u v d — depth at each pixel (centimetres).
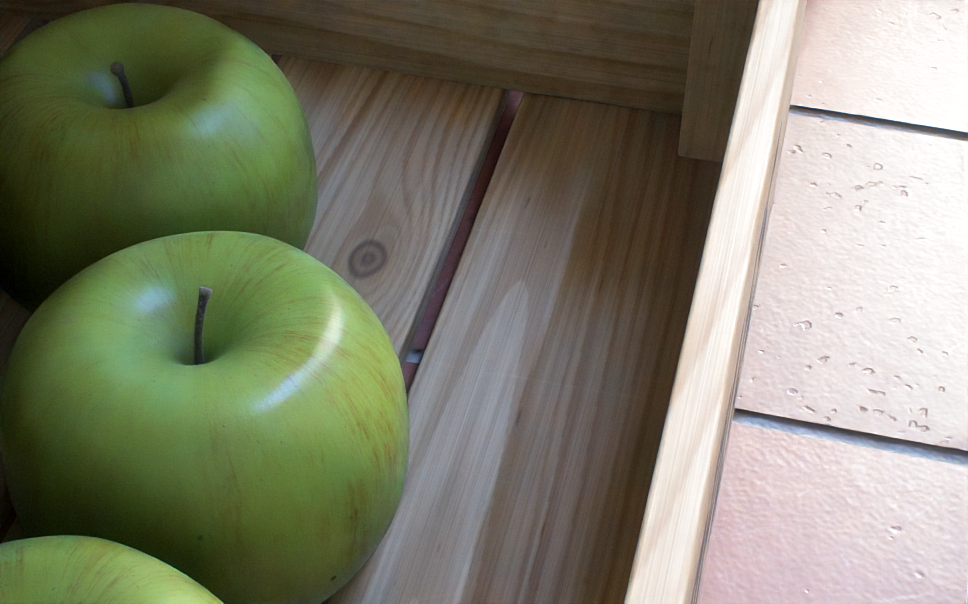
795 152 60.0
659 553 29.2
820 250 56.1
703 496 30.3
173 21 50.8
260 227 48.6
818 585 46.0
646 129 59.1
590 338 51.4
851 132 60.9
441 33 59.7
